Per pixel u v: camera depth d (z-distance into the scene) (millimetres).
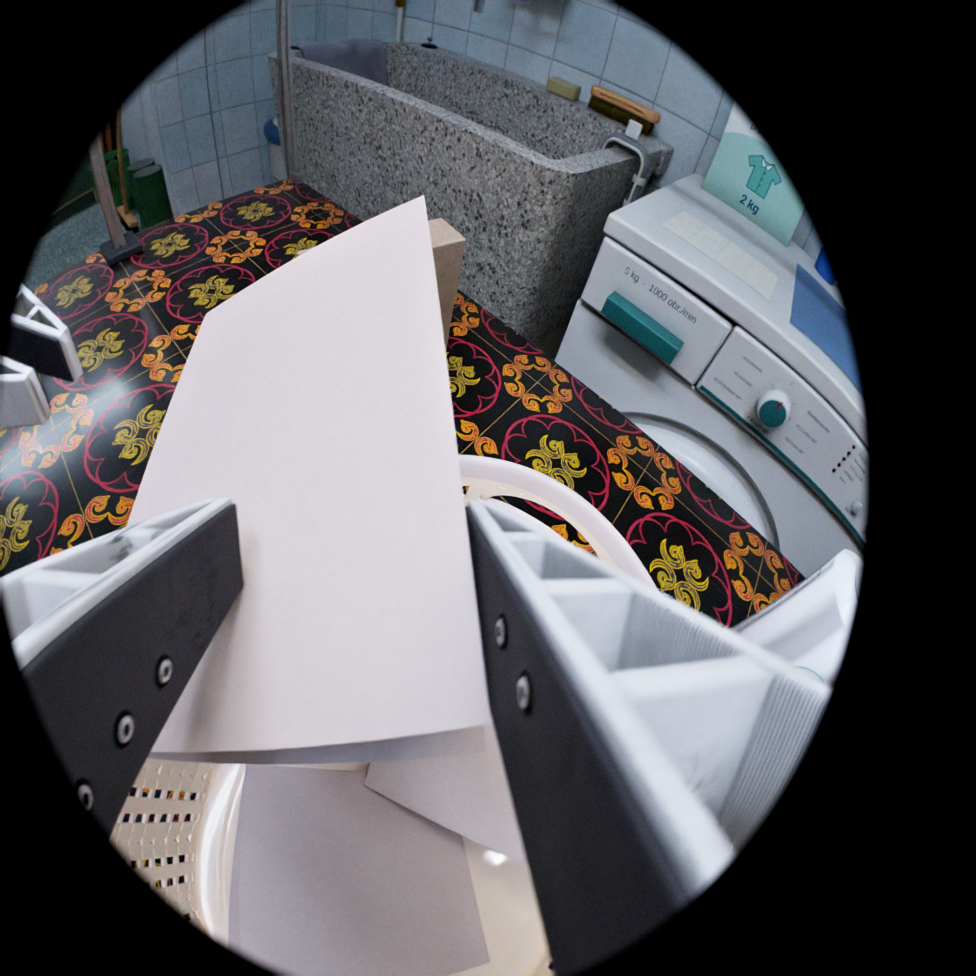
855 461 396
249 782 194
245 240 609
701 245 507
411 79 1109
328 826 199
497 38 978
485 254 701
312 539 75
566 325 1019
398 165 735
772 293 475
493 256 690
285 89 630
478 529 62
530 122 943
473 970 208
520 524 63
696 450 554
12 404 94
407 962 166
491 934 221
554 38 881
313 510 78
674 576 384
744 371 470
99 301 494
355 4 1203
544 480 276
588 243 765
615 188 697
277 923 153
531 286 699
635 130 653
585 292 585
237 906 170
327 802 209
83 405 398
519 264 667
